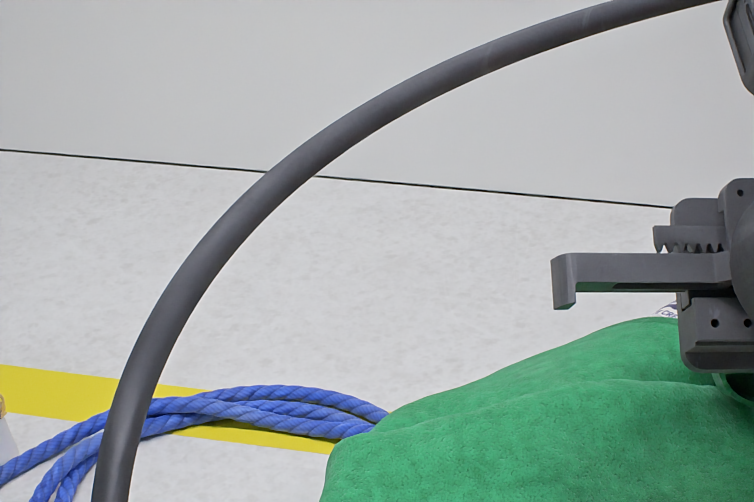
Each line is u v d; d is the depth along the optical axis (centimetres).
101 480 35.7
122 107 107.9
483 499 76.5
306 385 88.7
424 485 77.2
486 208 102.0
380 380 88.7
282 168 41.8
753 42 68.7
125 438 36.3
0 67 109.2
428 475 77.4
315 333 92.5
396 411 82.4
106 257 100.0
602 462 78.4
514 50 46.5
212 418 86.3
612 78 98.5
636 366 82.0
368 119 43.5
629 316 92.0
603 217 100.3
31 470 84.2
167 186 106.4
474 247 98.5
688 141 98.8
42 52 107.9
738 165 98.6
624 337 83.7
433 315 93.2
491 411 79.1
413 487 77.2
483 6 98.8
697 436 80.9
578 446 78.3
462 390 83.0
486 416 79.0
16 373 91.0
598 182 101.4
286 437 85.2
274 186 41.4
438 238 99.5
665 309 85.8
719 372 70.8
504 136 101.8
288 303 95.0
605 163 100.8
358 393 87.9
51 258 100.3
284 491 81.8
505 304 93.6
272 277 97.2
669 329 83.8
